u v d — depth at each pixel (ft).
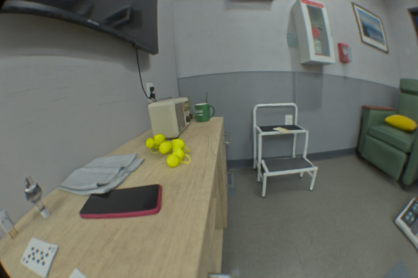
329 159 4.358
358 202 2.188
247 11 3.234
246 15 3.281
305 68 3.607
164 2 2.705
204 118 2.564
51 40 0.515
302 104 3.945
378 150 2.736
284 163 3.300
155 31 2.073
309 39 2.816
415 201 0.888
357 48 3.058
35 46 0.368
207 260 0.512
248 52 3.641
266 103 4.039
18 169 0.333
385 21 2.117
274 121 4.177
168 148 1.210
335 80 3.580
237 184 3.879
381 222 1.368
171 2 3.154
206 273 0.458
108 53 1.339
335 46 3.220
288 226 2.277
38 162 0.540
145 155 1.297
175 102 1.630
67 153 0.862
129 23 1.339
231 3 3.180
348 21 2.771
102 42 1.191
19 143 0.367
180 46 3.701
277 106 4.037
